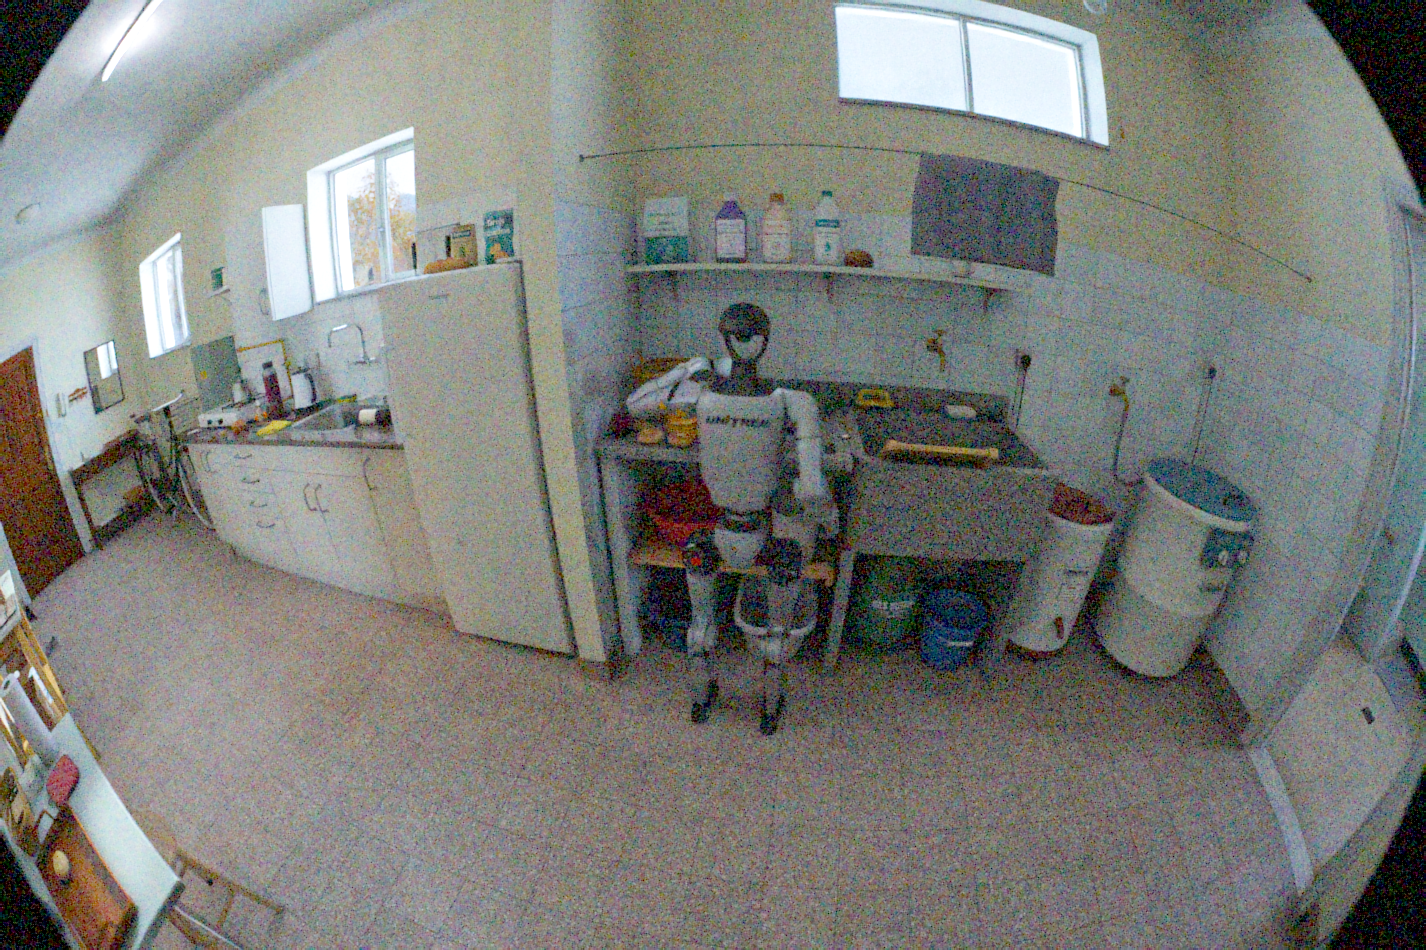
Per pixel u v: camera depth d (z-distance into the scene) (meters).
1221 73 0.834
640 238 1.817
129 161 1.390
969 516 1.432
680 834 1.271
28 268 1.114
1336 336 0.707
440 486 1.689
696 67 1.486
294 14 1.107
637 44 1.469
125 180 1.586
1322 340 0.793
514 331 1.395
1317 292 0.766
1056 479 1.328
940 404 1.839
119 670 1.403
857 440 1.570
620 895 1.087
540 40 0.962
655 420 1.769
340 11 1.278
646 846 1.233
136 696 1.312
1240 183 1.051
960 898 0.982
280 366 2.404
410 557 1.977
